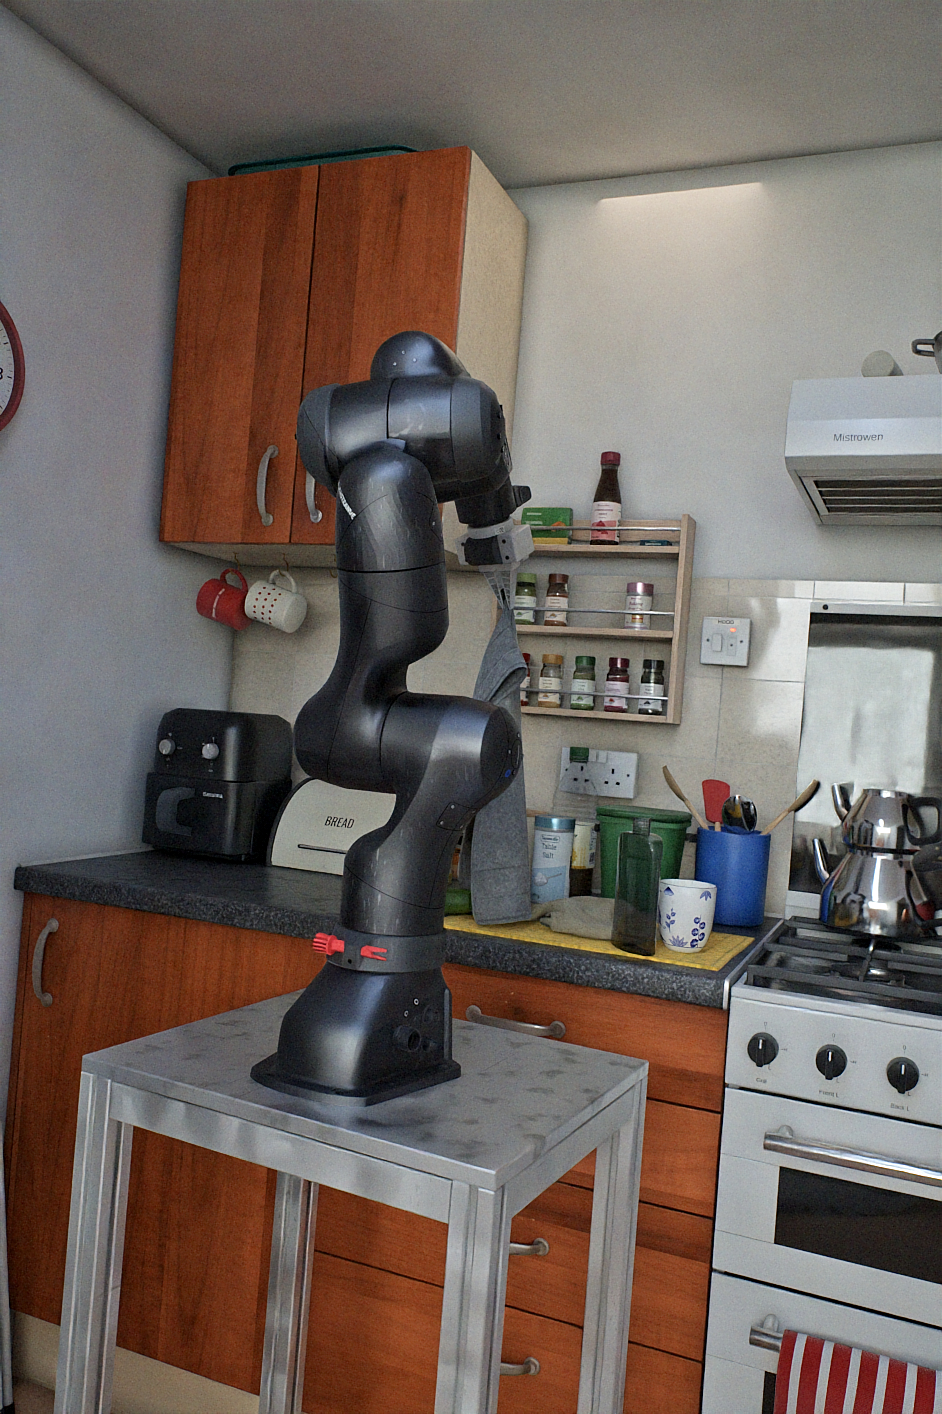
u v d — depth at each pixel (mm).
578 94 1943
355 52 1869
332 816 2183
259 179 2163
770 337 2101
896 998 1519
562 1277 1586
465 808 1152
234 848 2143
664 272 2183
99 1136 1122
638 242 2205
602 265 2231
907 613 1941
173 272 2243
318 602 2436
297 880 2044
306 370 2107
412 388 1151
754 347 2111
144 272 2164
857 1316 1410
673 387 2167
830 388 1623
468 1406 926
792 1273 1441
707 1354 1478
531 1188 997
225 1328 1790
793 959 1743
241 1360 1777
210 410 2185
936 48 1740
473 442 1138
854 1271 1413
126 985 1889
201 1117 1067
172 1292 1830
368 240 2067
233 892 1868
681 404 2160
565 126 2050
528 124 2053
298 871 2154
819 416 1608
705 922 1617
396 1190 968
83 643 2079
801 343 2079
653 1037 1550
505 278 2198
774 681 2066
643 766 2152
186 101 2065
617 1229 1236
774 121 1980
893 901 1722
